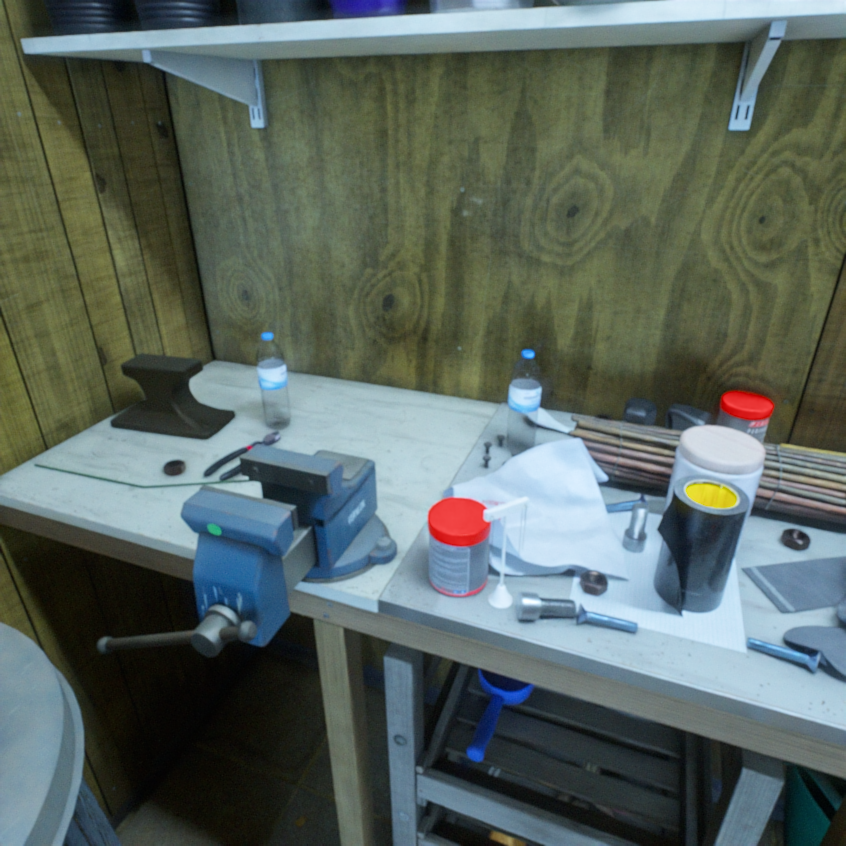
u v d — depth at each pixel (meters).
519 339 1.143
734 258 0.956
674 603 0.712
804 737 0.605
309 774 1.512
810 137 0.856
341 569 0.767
